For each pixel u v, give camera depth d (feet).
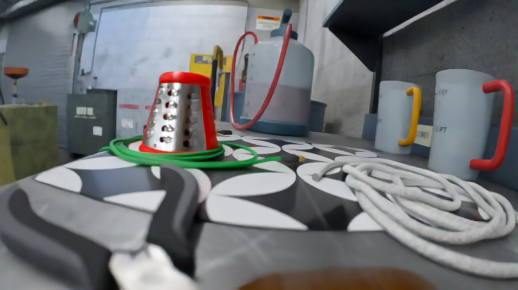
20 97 9.642
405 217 0.336
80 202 0.301
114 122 8.798
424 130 1.456
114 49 9.574
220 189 0.465
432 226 0.344
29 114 2.869
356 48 2.289
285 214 0.380
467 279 0.183
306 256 0.268
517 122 0.674
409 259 0.252
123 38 9.484
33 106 2.953
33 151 3.065
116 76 9.847
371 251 0.280
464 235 0.261
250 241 0.294
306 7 6.989
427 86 1.529
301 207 0.416
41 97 9.744
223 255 0.255
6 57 8.957
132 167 0.520
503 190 0.622
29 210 0.178
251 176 0.583
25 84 9.499
